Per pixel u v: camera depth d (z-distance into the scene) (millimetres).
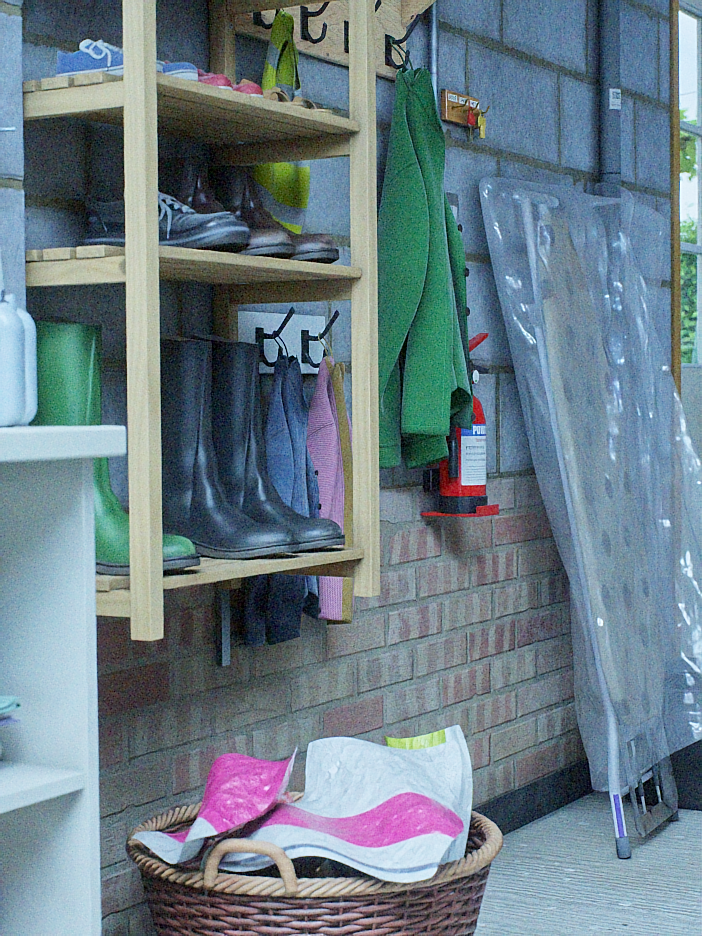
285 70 2929
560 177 4035
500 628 3799
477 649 3707
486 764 3750
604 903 3301
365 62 2722
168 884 2353
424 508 3504
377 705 3356
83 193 2605
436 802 2353
